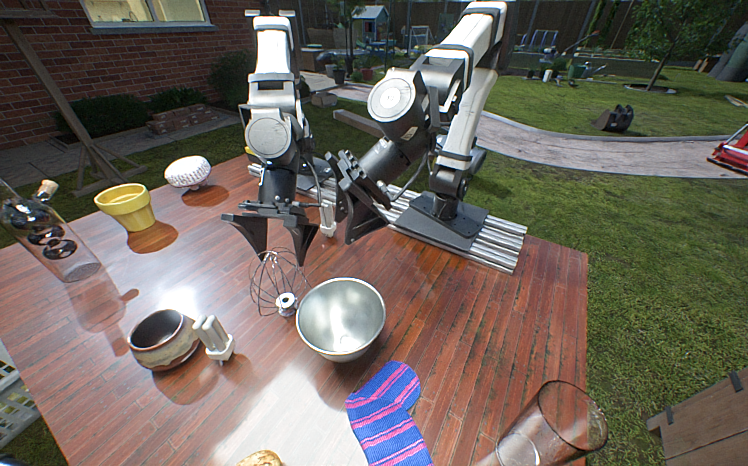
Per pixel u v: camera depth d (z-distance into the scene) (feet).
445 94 1.159
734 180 8.947
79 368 1.430
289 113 1.379
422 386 1.381
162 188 2.903
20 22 9.527
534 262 2.092
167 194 2.808
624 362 4.152
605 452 3.286
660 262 5.831
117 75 12.021
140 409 1.285
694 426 2.812
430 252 2.166
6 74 9.646
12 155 9.800
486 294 1.844
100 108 11.528
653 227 6.825
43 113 10.642
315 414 1.278
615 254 6.058
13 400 3.178
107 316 1.676
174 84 13.881
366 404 1.241
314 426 1.241
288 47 1.690
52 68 10.454
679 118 14.443
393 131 1.045
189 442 1.189
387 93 1.000
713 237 6.563
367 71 21.397
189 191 2.861
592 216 7.214
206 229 2.362
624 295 5.161
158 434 1.210
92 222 2.420
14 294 1.797
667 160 10.641
